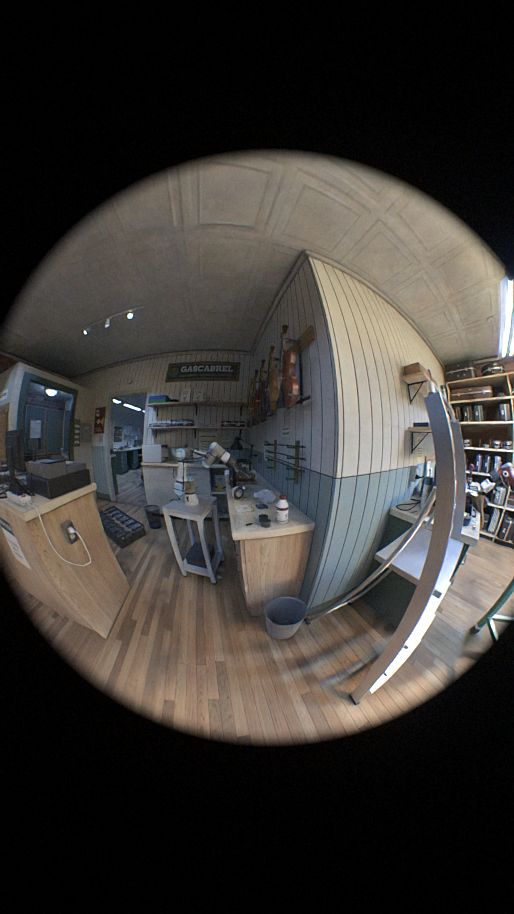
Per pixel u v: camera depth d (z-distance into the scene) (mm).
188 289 906
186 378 2377
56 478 236
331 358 627
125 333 1179
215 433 2584
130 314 820
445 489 177
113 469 2315
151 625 341
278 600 667
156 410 2265
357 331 662
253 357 2644
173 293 886
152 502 1977
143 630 269
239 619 651
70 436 1103
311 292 670
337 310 624
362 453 673
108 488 1949
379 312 757
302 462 928
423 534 376
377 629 369
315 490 782
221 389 2569
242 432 2705
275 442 1358
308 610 677
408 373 737
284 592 744
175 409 2370
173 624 436
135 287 554
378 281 635
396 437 761
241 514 829
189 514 977
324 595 704
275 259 665
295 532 711
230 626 567
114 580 440
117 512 1500
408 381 750
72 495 333
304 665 249
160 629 345
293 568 743
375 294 772
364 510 708
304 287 736
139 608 426
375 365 698
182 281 762
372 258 408
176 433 2399
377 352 709
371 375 685
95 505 545
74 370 1167
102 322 714
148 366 2127
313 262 579
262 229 335
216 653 309
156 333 1521
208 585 980
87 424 1541
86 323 535
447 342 851
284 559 723
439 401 193
